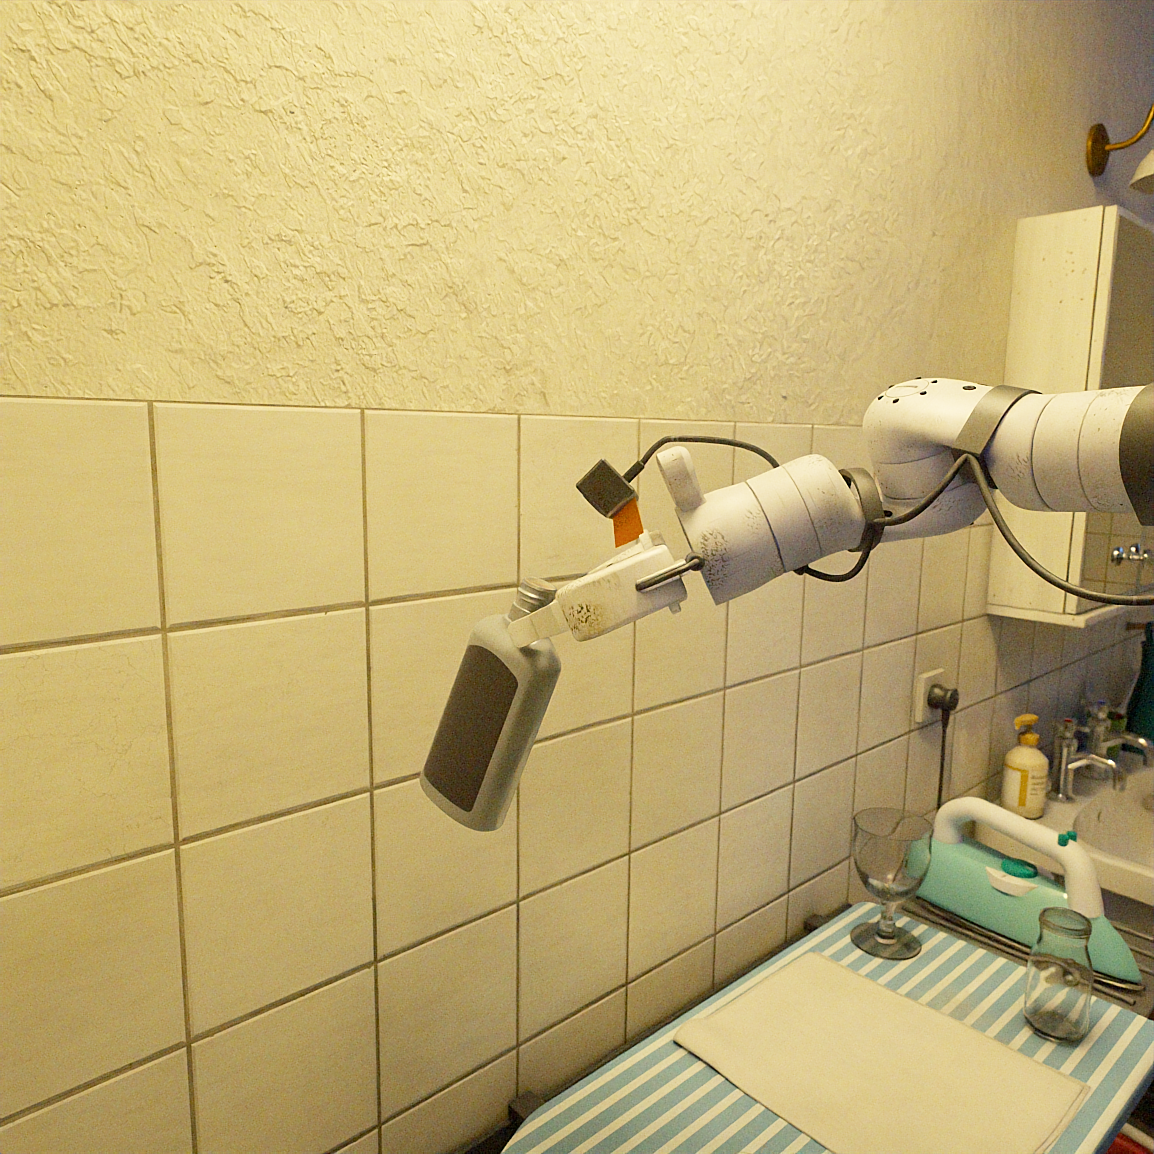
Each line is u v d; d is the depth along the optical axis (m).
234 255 0.598
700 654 0.980
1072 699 1.811
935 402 0.566
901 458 0.583
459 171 0.706
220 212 0.588
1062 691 1.766
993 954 1.066
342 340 0.657
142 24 0.544
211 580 0.610
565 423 0.807
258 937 0.666
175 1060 0.634
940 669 1.380
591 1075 0.856
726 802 1.047
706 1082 0.847
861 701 1.232
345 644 0.685
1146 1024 0.941
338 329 0.654
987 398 0.543
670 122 0.855
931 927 1.134
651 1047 0.895
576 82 0.773
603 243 0.817
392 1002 0.756
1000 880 1.095
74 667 0.559
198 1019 0.642
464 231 0.716
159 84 0.555
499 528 0.771
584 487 0.571
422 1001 0.778
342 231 0.646
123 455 0.563
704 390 0.936
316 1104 0.718
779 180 0.978
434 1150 0.808
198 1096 0.649
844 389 1.115
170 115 0.561
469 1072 0.825
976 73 1.241
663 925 0.995
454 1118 0.820
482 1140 0.836
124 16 0.537
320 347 0.646
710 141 0.896
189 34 0.563
